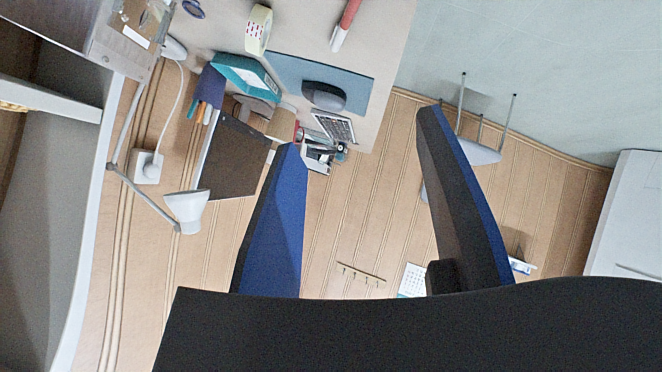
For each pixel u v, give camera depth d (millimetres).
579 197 1452
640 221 1113
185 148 654
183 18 288
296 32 262
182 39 369
